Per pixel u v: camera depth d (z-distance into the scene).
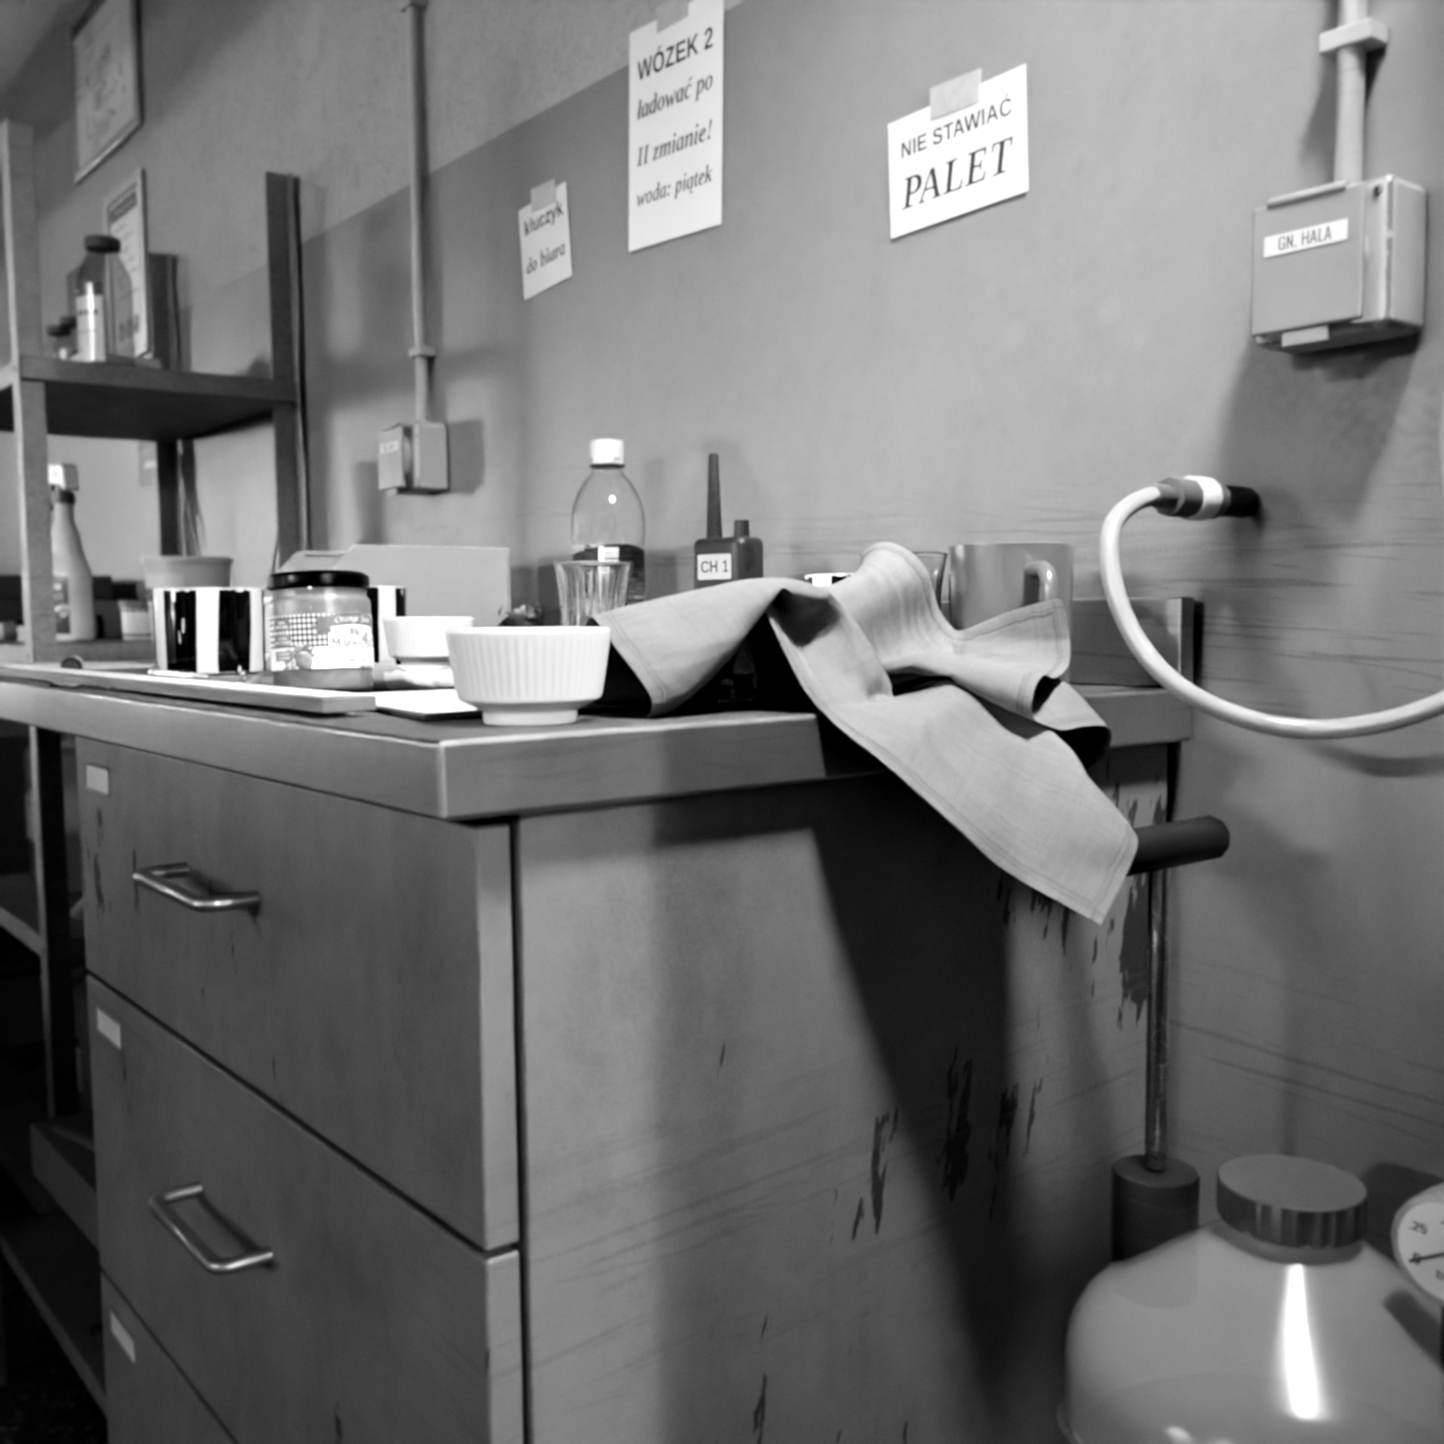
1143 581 0.970
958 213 1.079
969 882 0.823
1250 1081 0.927
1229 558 0.918
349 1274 0.765
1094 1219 0.916
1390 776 0.843
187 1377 1.020
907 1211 0.805
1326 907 0.879
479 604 1.501
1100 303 0.985
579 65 1.474
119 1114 1.114
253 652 1.267
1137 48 0.950
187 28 2.392
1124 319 0.970
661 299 1.385
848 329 1.183
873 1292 0.791
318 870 0.767
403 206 1.805
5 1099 2.727
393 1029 0.703
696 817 0.695
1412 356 0.819
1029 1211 0.874
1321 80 0.852
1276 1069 0.912
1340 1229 0.701
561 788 0.631
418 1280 0.696
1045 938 0.869
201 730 0.830
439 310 1.745
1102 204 0.979
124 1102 1.100
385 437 1.749
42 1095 2.582
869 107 1.149
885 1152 0.791
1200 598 0.936
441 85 1.709
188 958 0.954
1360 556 0.850
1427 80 0.803
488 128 1.627
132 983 1.064
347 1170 0.759
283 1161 0.834
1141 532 0.969
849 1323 0.781
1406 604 0.829
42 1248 1.706
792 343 1.238
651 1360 0.696
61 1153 1.603
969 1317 0.844
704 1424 0.719
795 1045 0.744
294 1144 0.818
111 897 1.096
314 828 0.768
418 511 1.820
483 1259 0.643
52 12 3.044
